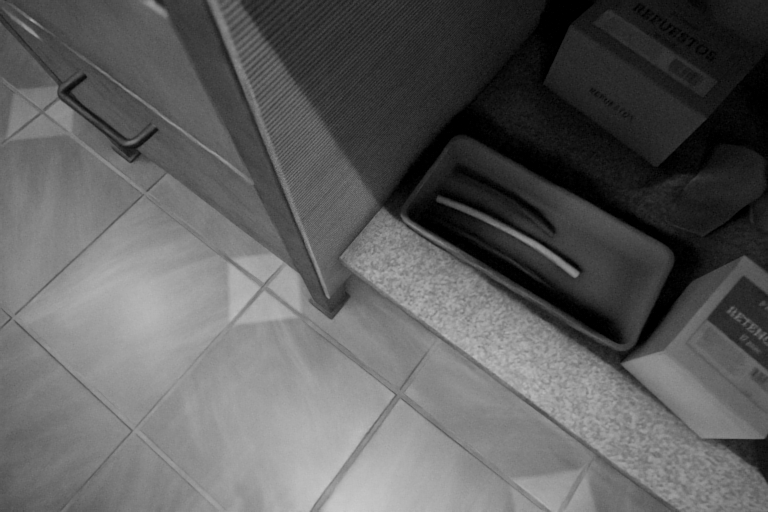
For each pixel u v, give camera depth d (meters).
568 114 0.691
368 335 0.796
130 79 0.427
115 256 0.833
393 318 0.806
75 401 0.750
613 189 0.650
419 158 0.646
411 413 0.755
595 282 0.601
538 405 0.552
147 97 0.439
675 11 0.615
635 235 0.586
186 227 0.857
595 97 0.655
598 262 0.610
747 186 0.620
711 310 0.496
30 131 0.916
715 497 0.523
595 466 0.734
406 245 0.616
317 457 0.730
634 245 0.599
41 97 0.943
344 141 0.421
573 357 0.572
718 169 0.653
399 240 0.618
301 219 0.445
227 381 0.766
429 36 0.436
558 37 0.739
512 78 0.711
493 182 0.647
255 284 0.822
